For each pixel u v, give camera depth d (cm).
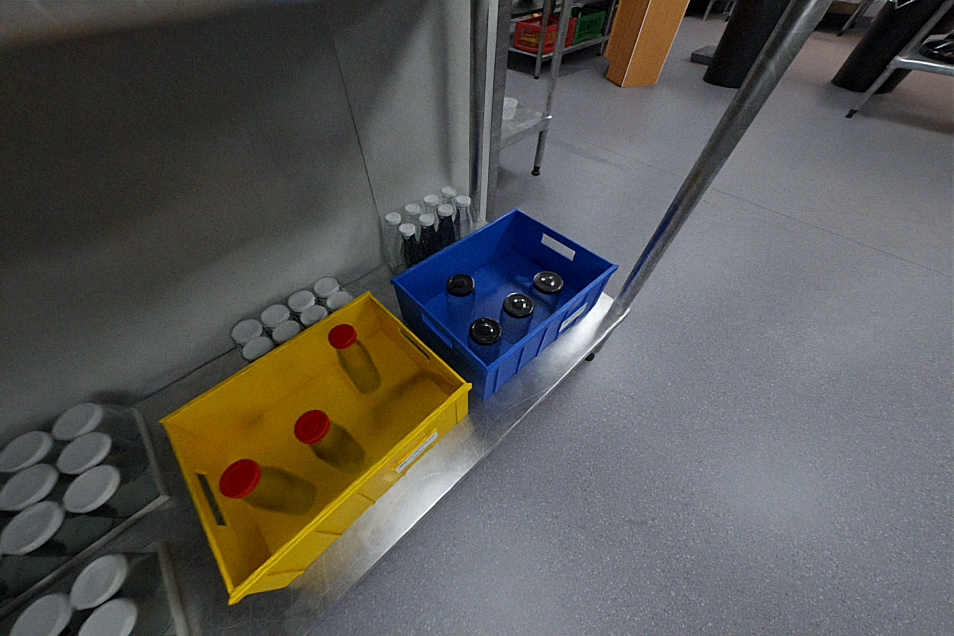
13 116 39.4
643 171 165.8
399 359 71.2
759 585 65.0
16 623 39.9
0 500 47.3
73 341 57.1
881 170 160.9
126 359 64.8
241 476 39.6
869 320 104.7
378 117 69.7
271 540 51.2
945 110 202.8
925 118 196.4
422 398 65.4
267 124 57.1
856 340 100.1
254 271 71.8
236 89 51.6
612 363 97.1
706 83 242.6
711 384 92.2
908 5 193.8
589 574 66.7
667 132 193.0
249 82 52.1
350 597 65.4
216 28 46.2
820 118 199.9
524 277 86.0
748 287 114.8
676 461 79.8
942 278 115.2
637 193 153.4
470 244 78.5
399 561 68.8
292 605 46.9
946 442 81.0
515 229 87.3
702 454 80.6
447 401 51.1
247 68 51.0
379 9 58.1
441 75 73.7
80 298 54.2
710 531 70.8
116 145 46.5
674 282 117.1
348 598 65.3
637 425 85.5
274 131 58.5
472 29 65.0
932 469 77.3
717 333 102.9
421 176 87.3
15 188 42.8
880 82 183.9
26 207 44.4
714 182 157.7
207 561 50.3
